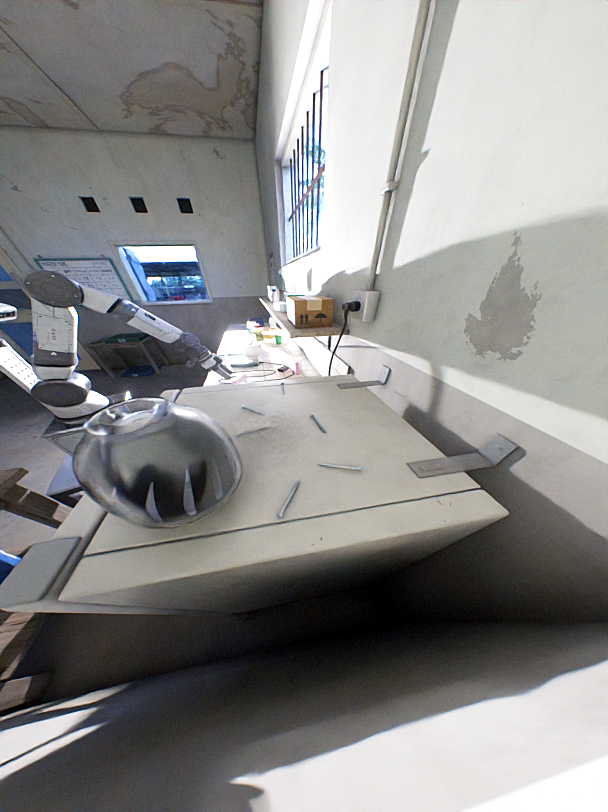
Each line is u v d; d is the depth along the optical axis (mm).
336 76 528
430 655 249
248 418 432
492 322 278
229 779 115
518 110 220
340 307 745
